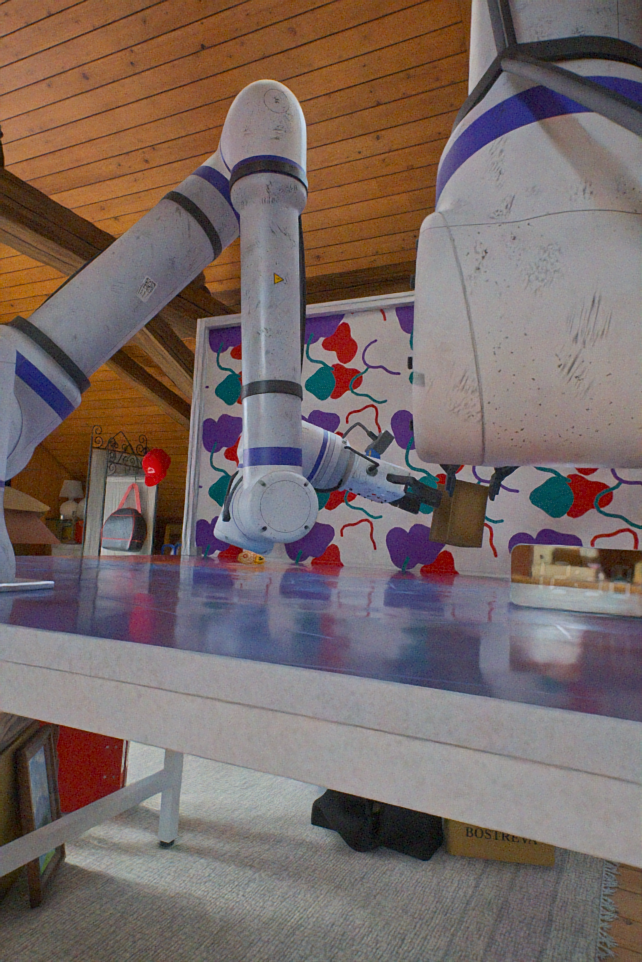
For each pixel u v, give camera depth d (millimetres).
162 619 548
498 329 329
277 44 2564
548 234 334
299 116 917
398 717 348
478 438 363
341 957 1432
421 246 351
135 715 438
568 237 330
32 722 1748
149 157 3129
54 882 1675
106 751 2092
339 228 3139
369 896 1674
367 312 1824
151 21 2634
